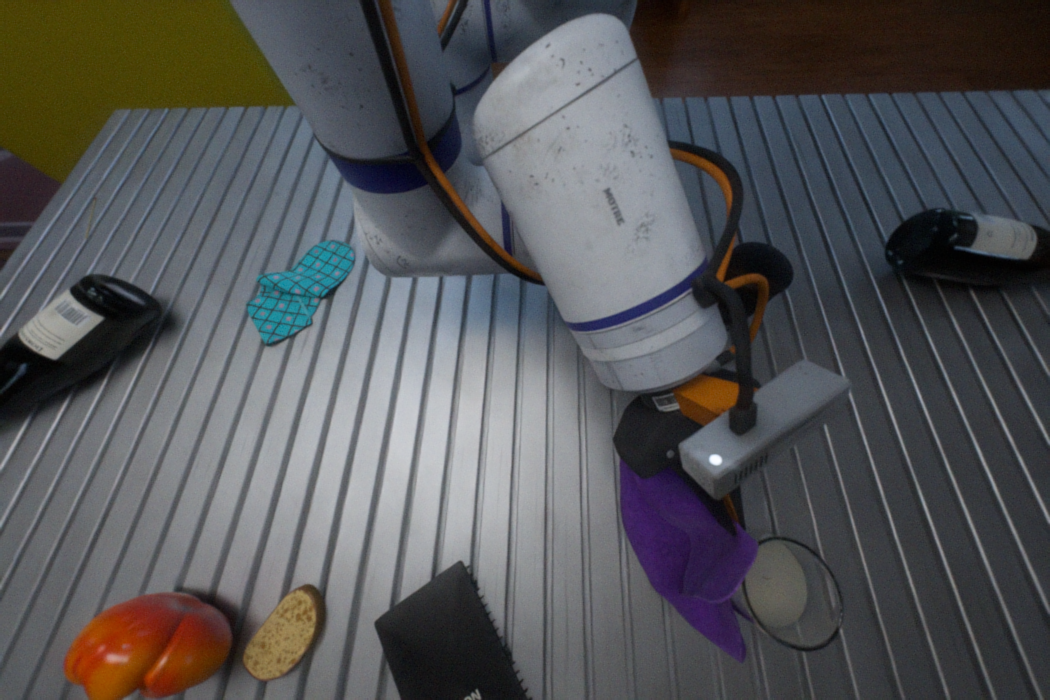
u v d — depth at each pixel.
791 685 0.315
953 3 1.922
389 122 0.190
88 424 0.444
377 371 0.448
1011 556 0.345
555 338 0.455
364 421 0.424
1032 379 0.408
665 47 1.887
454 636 0.330
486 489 0.389
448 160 0.234
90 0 0.849
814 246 0.491
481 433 0.417
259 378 0.452
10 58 0.869
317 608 0.343
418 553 0.368
